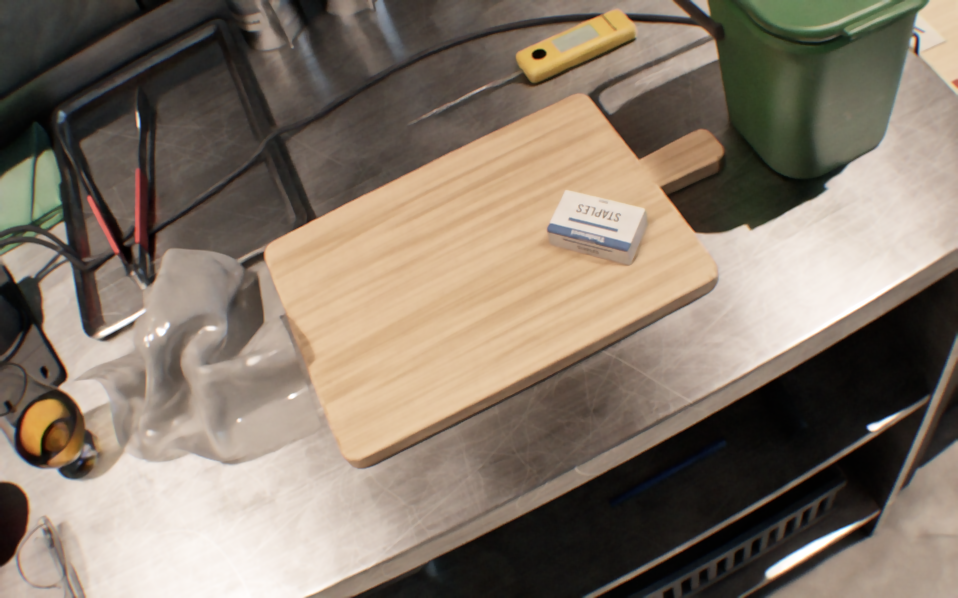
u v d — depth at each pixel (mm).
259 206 842
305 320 745
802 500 1245
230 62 961
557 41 851
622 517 1037
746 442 1050
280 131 869
